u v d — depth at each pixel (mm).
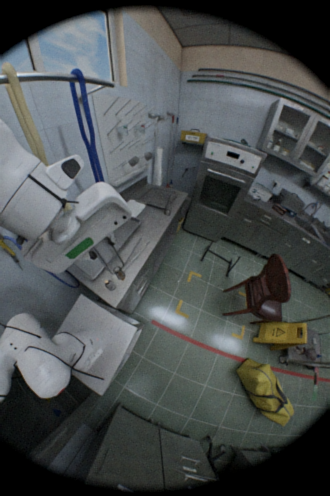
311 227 951
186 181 1986
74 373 348
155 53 336
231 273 1527
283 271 498
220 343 999
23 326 185
